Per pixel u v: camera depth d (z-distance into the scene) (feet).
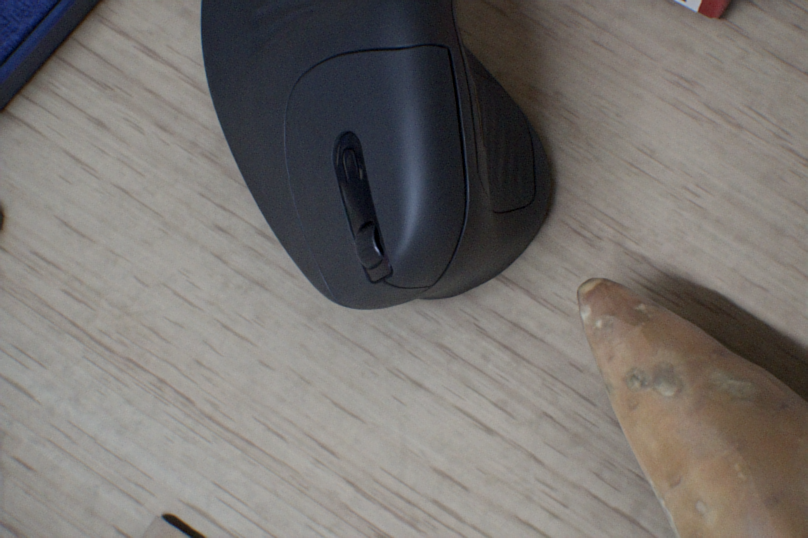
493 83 1.422
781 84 1.470
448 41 1.256
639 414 1.273
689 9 1.490
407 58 1.234
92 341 1.382
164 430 1.360
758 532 1.204
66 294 1.394
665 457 1.257
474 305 1.400
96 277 1.399
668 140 1.450
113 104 1.447
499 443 1.364
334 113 1.276
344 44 1.272
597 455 1.363
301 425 1.365
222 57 1.421
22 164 1.428
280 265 1.406
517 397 1.377
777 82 1.470
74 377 1.372
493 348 1.389
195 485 1.347
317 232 1.310
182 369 1.376
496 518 1.345
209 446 1.357
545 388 1.379
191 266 1.404
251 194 1.399
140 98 1.450
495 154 1.377
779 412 1.248
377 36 1.248
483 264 1.324
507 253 1.364
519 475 1.357
